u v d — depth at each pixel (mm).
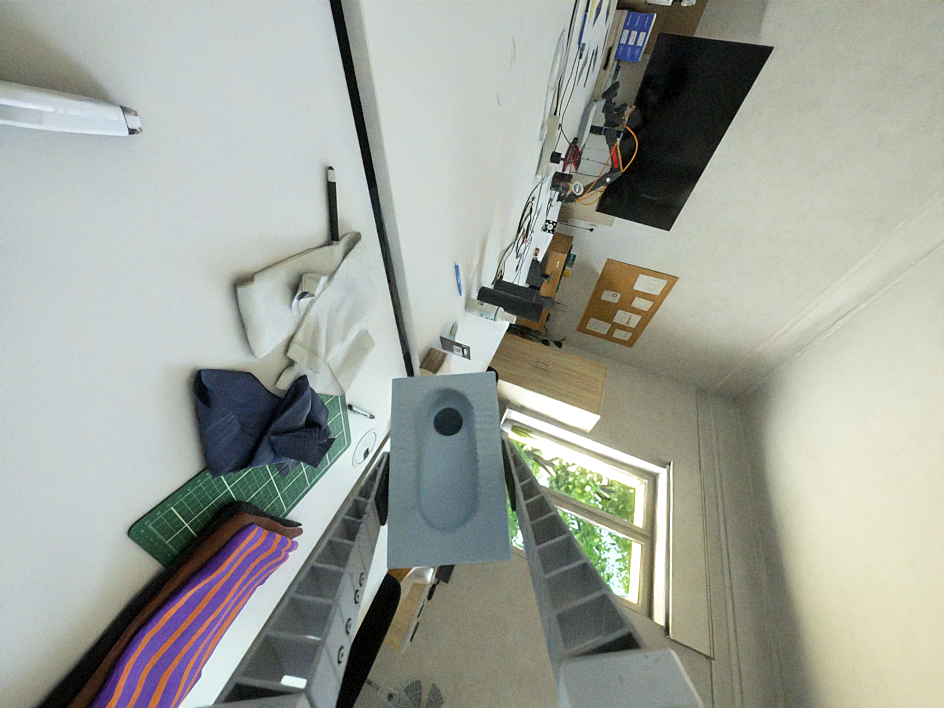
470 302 1016
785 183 2617
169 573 353
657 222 2796
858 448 2495
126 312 249
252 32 264
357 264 467
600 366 4045
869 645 2020
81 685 299
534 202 1525
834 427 2744
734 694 2509
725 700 2493
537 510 126
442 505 151
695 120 2252
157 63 219
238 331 343
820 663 2242
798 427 3097
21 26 168
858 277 2851
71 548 267
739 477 3557
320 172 372
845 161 2402
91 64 193
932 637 1772
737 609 2850
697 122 2254
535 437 4093
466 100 584
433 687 2197
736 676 2582
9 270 191
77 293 220
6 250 187
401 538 137
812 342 3258
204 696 495
